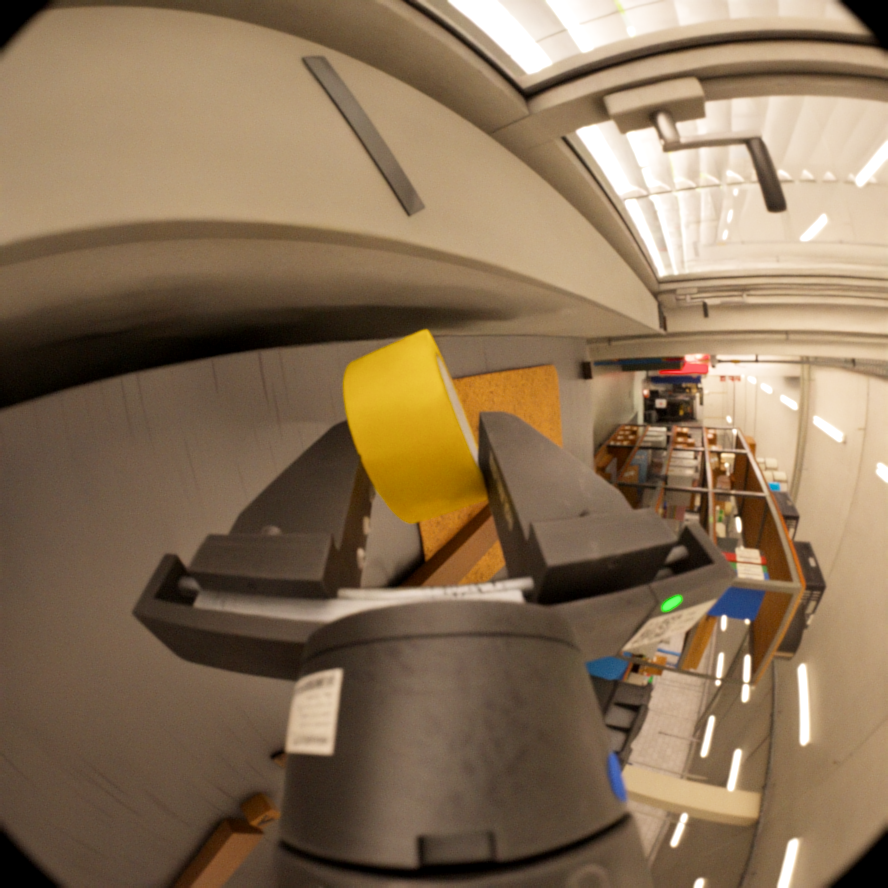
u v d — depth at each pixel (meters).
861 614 1.531
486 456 0.125
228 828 0.115
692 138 0.165
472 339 0.348
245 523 0.080
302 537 0.068
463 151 0.216
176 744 0.121
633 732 0.970
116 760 0.082
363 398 0.112
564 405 0.552
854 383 2.382
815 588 1.146
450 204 0.207
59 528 0.095
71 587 0.095
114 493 0.122
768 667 3.839
